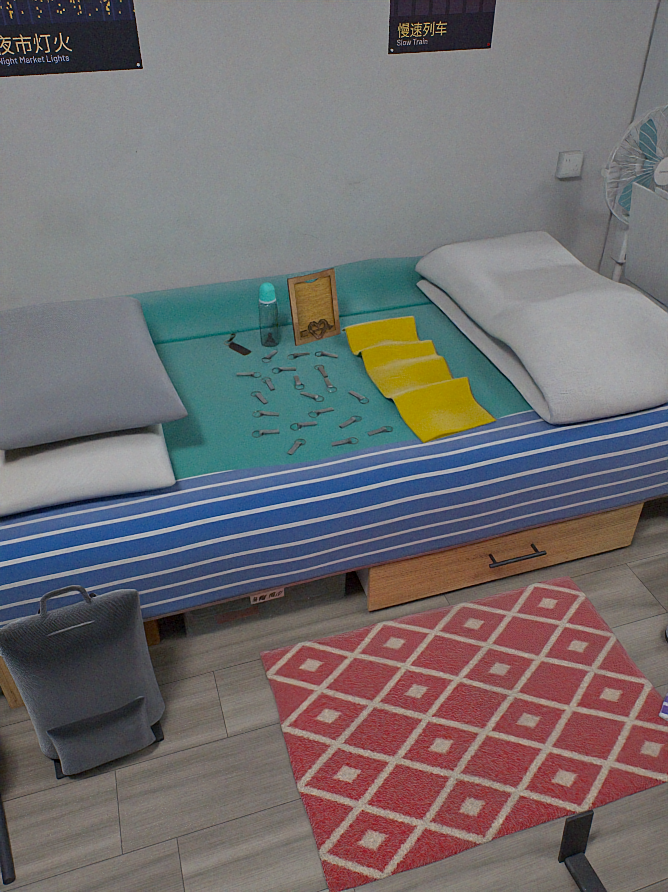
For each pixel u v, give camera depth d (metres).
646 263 2.283
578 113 2.684
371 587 1.952
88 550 1.600
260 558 1.746
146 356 1.773
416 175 2.628
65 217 2.345
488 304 2.193
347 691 1.830
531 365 1.918
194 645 1.945
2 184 2.236
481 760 1.688
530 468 1.872
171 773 1.668
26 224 2.321
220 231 2.525
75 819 1.586
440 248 2.470
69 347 1.770
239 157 2.404
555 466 1.894
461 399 1.996
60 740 1.533
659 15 2.540
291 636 1.969
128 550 1.624
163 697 1.822
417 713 1.782
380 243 2.737
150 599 1.716
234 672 1.879
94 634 1.482
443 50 2.409
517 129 2.647
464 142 2.613
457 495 1.836
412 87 2.447
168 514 1.649
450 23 2.368
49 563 1.581
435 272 2.407
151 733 1.663
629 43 2.592
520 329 1.987
